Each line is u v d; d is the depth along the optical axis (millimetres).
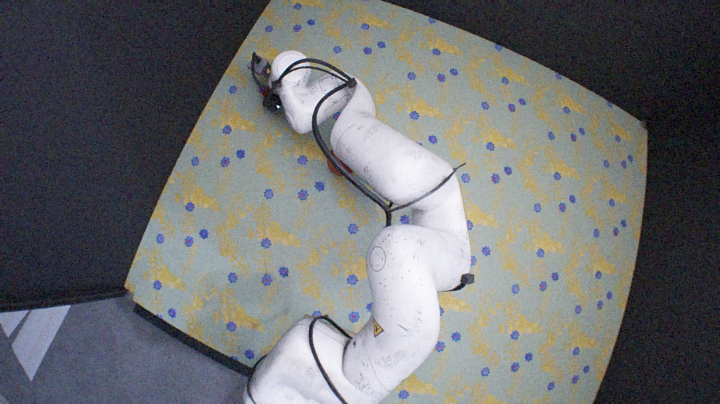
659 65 607
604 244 732
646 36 564
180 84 678
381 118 815
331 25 890
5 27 240
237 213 750
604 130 820
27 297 377
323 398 331
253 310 692
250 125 807
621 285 700
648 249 679
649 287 621
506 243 736
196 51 684
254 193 763
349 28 887
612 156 799
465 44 881
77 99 414
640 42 591
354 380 327
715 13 366
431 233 354
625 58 665
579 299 695
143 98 575
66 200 451
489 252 731
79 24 360
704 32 428
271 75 553
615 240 734
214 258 721
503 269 720
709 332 360
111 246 612
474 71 857
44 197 398
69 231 473
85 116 443
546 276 713
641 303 626
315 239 737
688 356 390
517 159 792
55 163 406
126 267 688
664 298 550
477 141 803
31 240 382
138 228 700
